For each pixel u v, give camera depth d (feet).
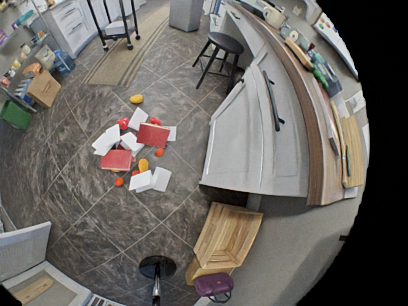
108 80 3.289
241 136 1.232
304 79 0.283
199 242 2.029
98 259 1.982
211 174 1.827
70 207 2.362
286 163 0.506
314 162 0.228
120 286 1.702
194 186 2.512
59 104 3.173
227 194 2.432
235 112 1.479
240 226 2.027
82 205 2.393
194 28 4.091
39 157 2.704
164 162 2.659
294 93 0.430
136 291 1.658
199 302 1.308
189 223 2.295
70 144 2.796
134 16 2.763
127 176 2.589
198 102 3.037
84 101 3.134
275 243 0.948
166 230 2.265
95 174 2.598
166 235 2.231
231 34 2.396
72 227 2.210
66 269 1.694
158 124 2.716
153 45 3.753
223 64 2.942
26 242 1.036
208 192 2.466
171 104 3.022
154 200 2.451
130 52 3.648
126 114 2.970
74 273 1.689
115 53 3.683
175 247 2.137
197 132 2.823
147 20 4.615
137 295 1.592
